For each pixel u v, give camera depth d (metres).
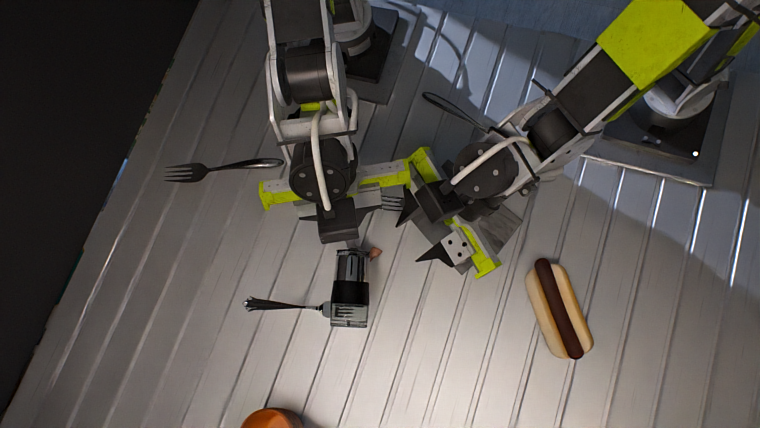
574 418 0.762
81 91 0.838
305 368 0.831
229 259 0.896
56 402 0.869
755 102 0.851
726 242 0.800
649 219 0.835
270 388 0.830
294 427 0.730
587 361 0.780
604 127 0.845
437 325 0.822
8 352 0.851
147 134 0.984
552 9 1.850
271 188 0.646
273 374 0.835
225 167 0.931
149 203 0.945
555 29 1.828
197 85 0.998
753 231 0.799
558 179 0.859
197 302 0.896
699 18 0.469
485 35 0.947
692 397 0.750
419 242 0.861
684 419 0.744
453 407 0.787
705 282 0.789
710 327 0.771
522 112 0.594
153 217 0.936
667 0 0.483
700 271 0.794
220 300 0.879
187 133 0.973
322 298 0.857
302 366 0.832
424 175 0.709
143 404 0.849
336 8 0.809
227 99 0.982
